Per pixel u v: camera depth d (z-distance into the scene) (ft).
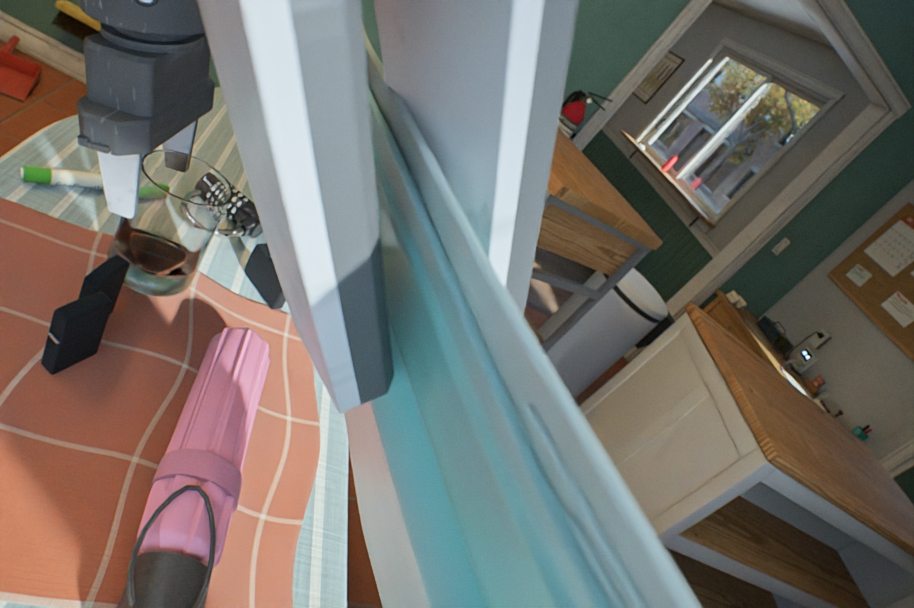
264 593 1.016
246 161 0.207
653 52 7.452
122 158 1.111
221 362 1.175
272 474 1.239
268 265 1.617
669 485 4.392
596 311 7.206
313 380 1.546
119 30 0.994
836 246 10.330
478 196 0.201
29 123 5.476
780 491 3.923
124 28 0.929
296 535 1.156
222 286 1.578
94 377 1.110
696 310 5.211
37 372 1.028
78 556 0.849
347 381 0.220
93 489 0.946
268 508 1.166
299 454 1.330
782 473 3.799
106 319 1.085
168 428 1.146
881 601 5.423
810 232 10.006
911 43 7.729
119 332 1.234
